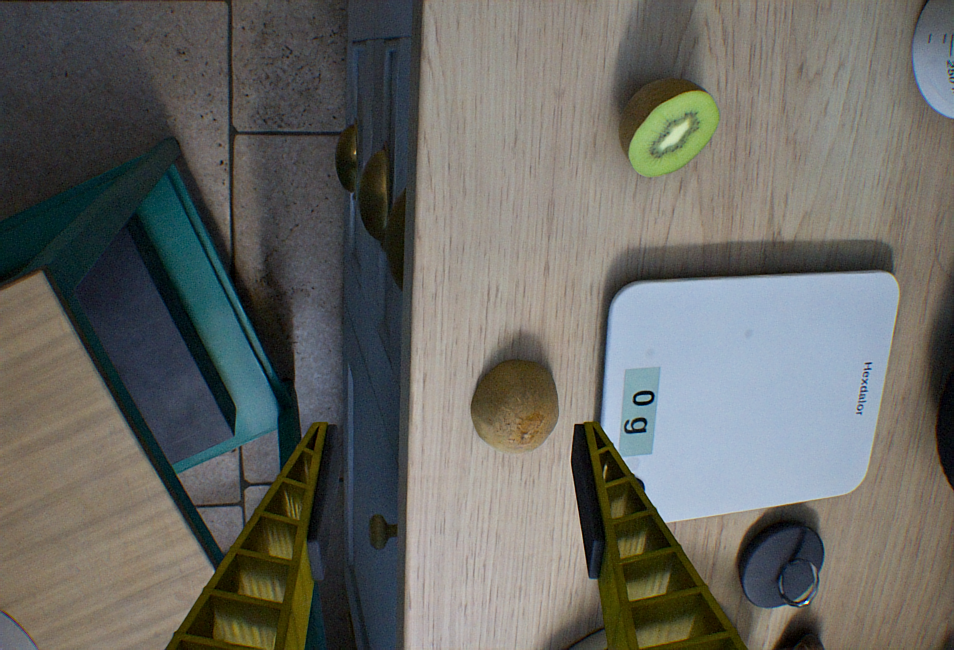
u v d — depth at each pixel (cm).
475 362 51.5
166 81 124.4
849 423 57.8
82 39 119.6
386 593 94.7
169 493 56.4
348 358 122.6
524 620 58.4
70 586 56.5
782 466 57.4
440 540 54.7
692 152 48.0
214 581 13.5
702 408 54.3
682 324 52.0
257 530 14.8
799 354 54.9
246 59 126.3
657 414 53.6
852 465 59.1
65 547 55.5
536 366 51.7
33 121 121.3
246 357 125.1
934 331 59.5
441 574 55.6
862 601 66.4
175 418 115.0
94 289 107.1
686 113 45.5
